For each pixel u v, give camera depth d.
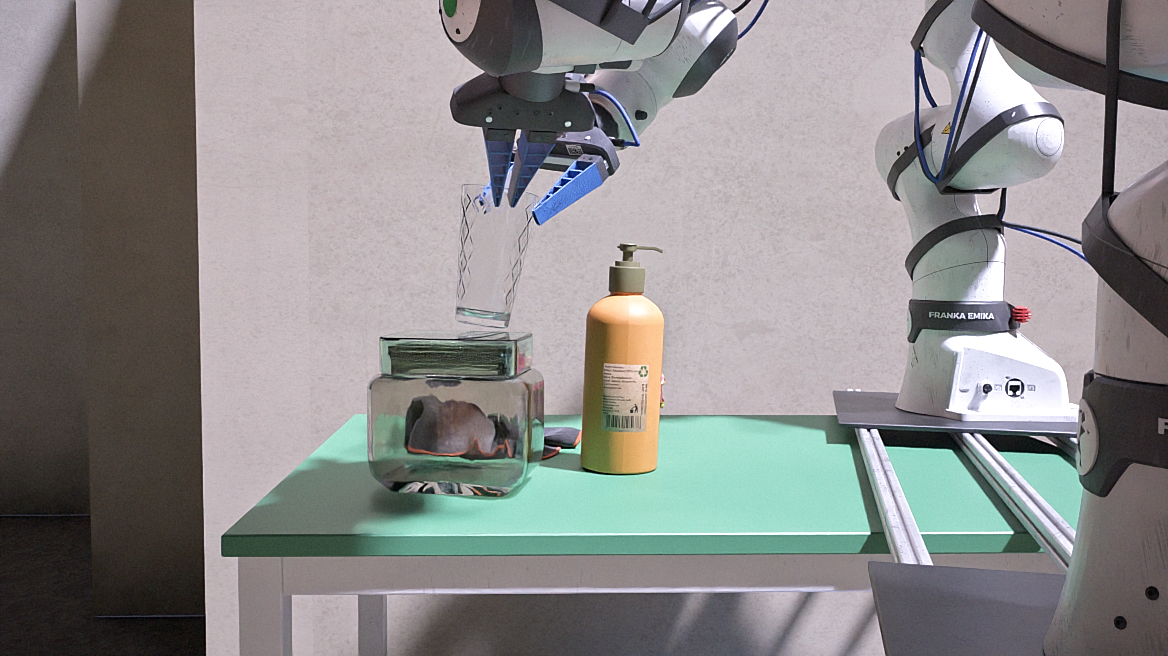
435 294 1.525
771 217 1.541
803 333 1.558
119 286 3.067
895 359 1.568
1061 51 0.496
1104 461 0.465
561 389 1.546
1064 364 1.582
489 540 0.806
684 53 1.074
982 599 0.583
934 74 1.537
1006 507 0.907
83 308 4.270
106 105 3.024
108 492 3.113
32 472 4.312
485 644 1.570
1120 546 0.458
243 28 1.481
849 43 1.527
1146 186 0.449
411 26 1.493
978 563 0.837
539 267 1.530
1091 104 1.552
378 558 0.813
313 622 1.554
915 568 0.640
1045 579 0.620
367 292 1.520
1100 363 0.478
